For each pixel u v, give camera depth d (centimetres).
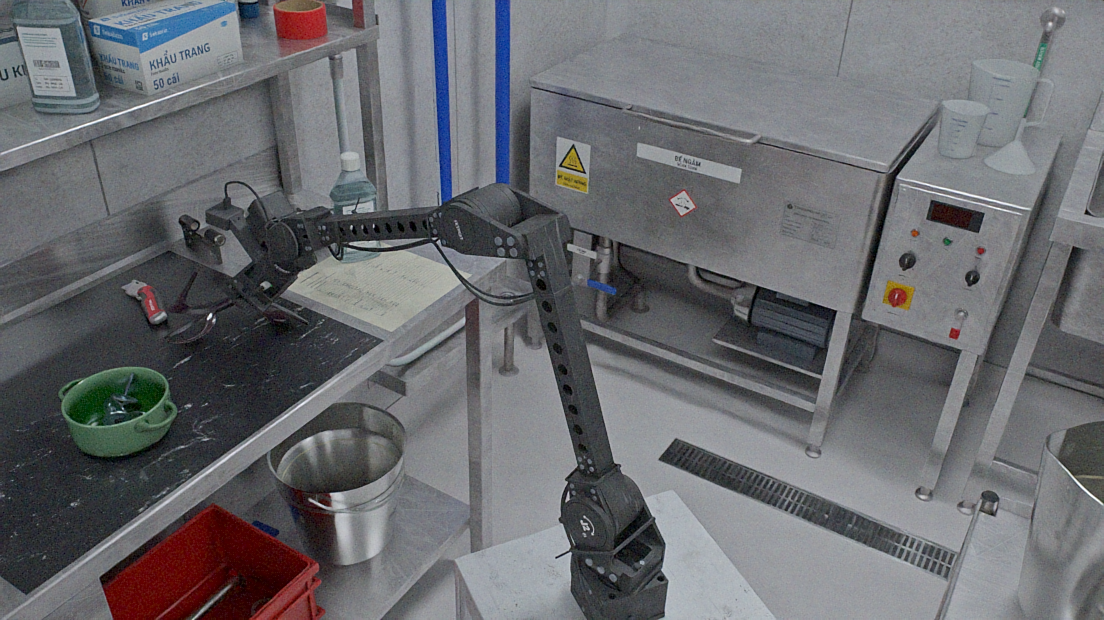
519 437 273.1
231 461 131.3
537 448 269.2
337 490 220.4
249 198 195.0
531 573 127.6
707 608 123.5
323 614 190.5
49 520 119.4
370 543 203.3
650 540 119.7
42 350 150.3
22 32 124.3
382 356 155.1
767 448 272.5
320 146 210.7
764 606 124.1
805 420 284.0
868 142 229.9
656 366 305.1
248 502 227.0
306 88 201.6
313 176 211.7
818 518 258.8
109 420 132.2
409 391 234.8
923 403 293.0
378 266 176.4
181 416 137.6
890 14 265.0
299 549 208.1
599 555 115.6
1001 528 130.7
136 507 121.8
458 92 249.5
